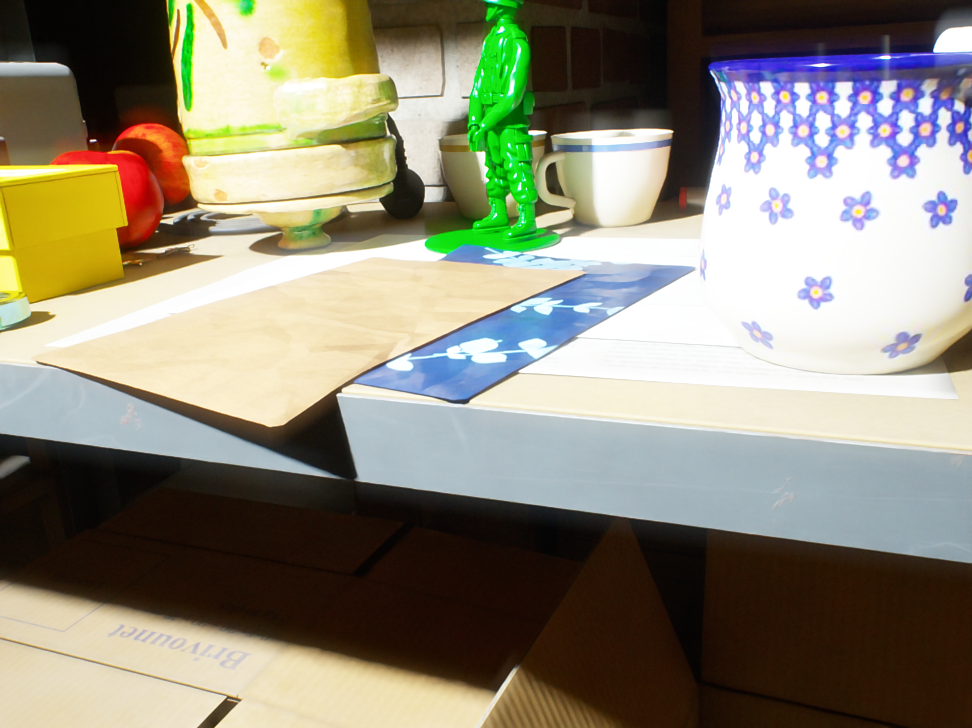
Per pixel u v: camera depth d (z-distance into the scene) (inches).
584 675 22.67
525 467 10.91
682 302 14.95
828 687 26.84
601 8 37.75
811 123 10.15
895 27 41.48
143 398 12.99
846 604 26.22
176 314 15.78
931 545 9.34
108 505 40.68
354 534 32.71
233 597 28.96
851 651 26.38
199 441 12.82
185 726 23.20
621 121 41.79
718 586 27.72
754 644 27.56
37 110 25.49
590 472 10.59
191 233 25.18
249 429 12.40
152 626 27.61
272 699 24.10
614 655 24.28
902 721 26.12
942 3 41.77
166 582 30.10
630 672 24.75
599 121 38.34
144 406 13.03
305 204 19.85
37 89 25.45
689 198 24.44
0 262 17.53
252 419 11.18
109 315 16.46
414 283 17.02
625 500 10.53
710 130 58.14
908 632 25.65
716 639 28.04
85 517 40.35
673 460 10.15
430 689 24.55
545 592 29.09
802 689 27.17
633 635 25.58
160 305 16.95
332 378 11.89
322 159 19.63
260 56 18.92
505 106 19.63
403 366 12.32
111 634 27.31
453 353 12.76
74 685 25.05
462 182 24.72
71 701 24.41
